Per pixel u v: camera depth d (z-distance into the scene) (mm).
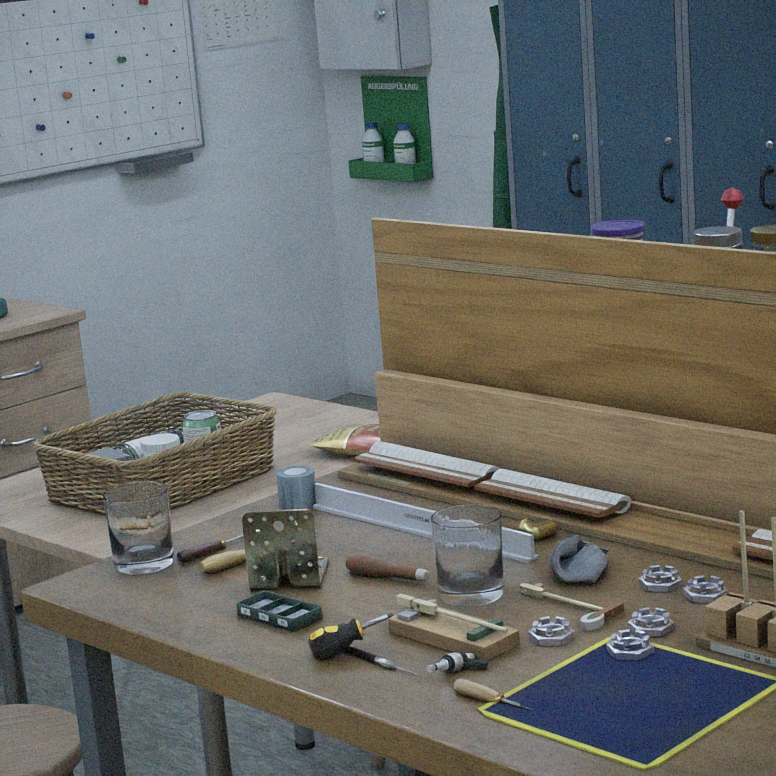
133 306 5639
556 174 4823
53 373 4504
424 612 2057
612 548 2277
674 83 4483
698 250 2293
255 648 2056
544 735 1782
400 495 2550
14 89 5194
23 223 5306
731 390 2310
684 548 2224
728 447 2285
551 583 2178
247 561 2219
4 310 4505
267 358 6077
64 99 5322
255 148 5918
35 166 5280
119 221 5557
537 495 2407
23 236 5312
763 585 2119
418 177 5787
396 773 3546
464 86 5651
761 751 1716
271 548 2212
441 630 2018
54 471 2955
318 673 1974
